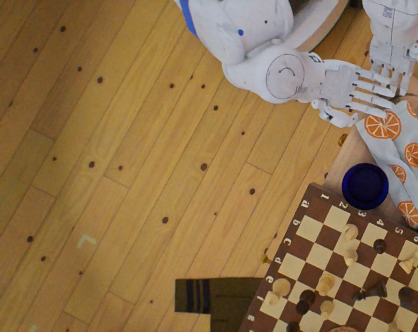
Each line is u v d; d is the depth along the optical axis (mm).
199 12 407
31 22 1481
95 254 1406
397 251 674
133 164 1435
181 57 1470
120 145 1441
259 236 1413
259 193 1426
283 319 664
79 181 1429
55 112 1451
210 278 1400
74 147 1440
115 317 1387
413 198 696
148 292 1395
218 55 447
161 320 1387
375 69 662
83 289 1396
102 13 1484
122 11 1485
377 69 664
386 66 639
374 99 653
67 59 1469
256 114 1452
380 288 642
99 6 1487
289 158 1438
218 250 1408
